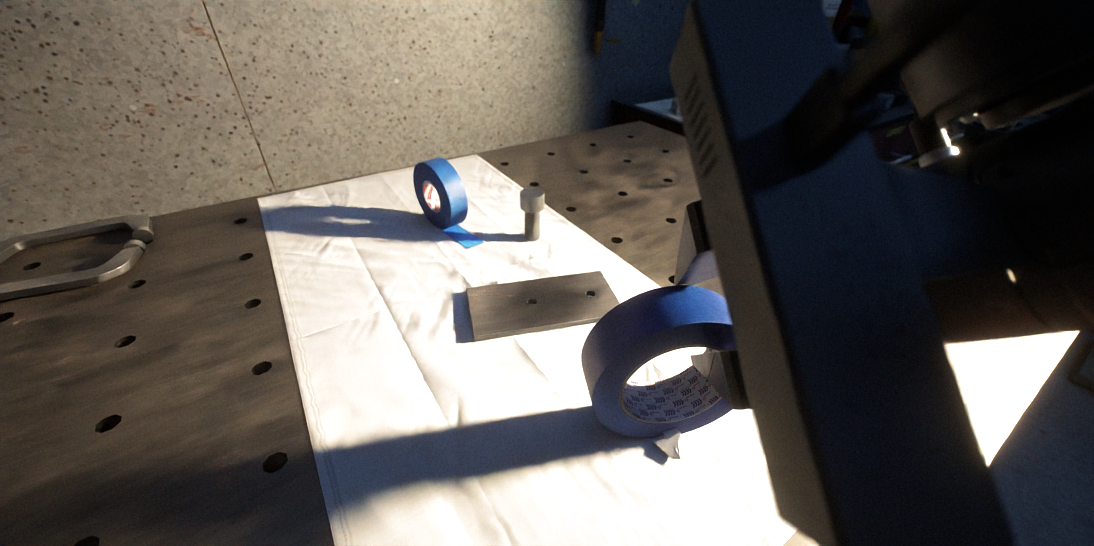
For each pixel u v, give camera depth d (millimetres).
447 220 530
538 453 304
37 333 391
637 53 1119
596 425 323
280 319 413
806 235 85
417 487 282
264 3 667
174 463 293
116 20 591
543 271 486
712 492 284
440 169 508
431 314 422
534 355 380
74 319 407
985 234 105
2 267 472
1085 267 103
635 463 299
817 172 88
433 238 539
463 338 396
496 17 873
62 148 625
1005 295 117
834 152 83
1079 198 102
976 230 103
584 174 721
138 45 615
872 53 62
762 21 97
